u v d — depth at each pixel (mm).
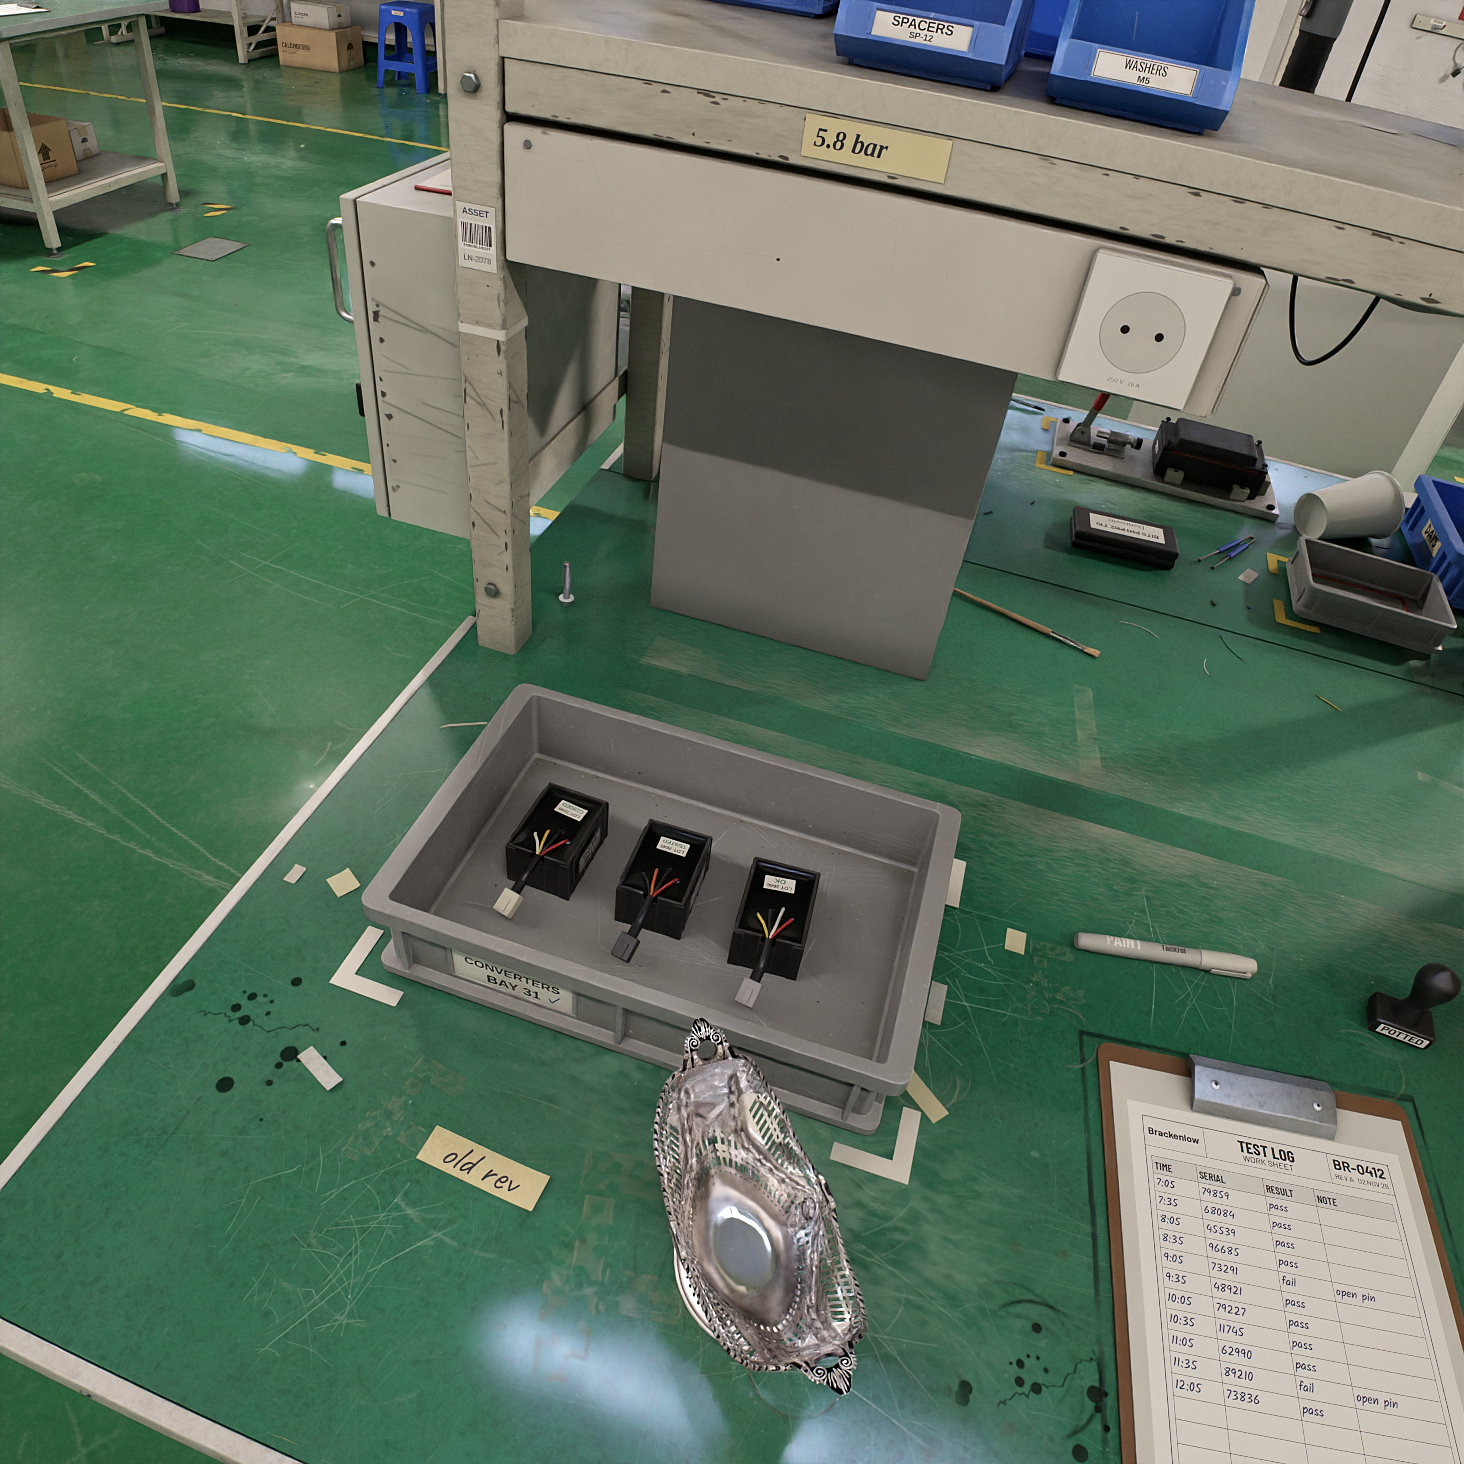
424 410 881
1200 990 755
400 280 809
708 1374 533
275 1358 514
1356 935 811
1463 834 917
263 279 3646
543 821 751
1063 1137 656
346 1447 488
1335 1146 664
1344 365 2650
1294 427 2811
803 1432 516
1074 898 810
